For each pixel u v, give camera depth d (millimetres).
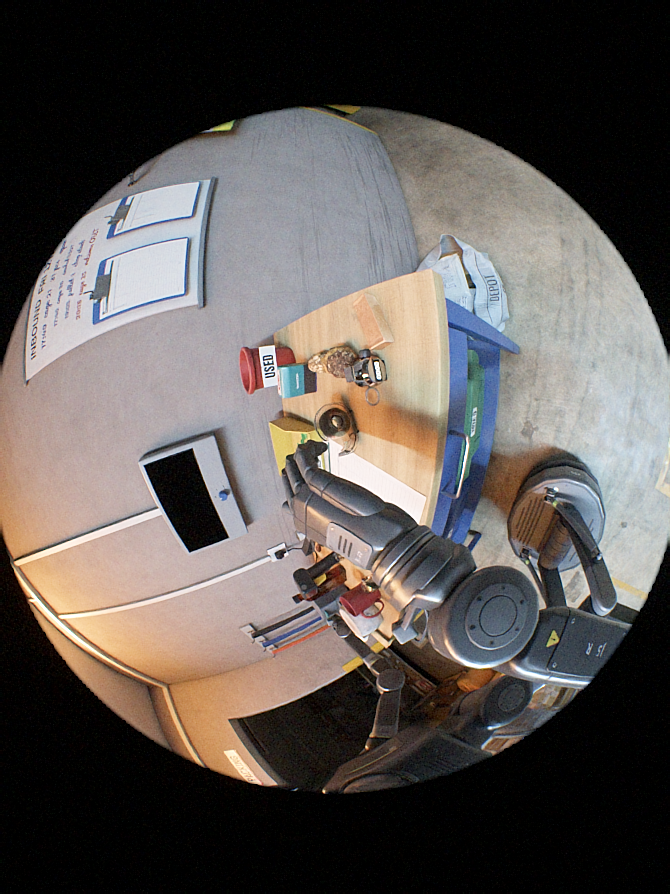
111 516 408
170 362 449
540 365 605
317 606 655
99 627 289
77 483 309
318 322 394
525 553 628
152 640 507
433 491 302
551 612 54
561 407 571
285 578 928
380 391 324
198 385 521
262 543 798
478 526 1122
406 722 1256
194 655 681
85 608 259
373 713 1583
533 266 398
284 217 441
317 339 417
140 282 278
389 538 137
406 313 234
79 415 290
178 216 228
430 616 119
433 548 121
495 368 679
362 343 319
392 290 234
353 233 606
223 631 779
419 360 248
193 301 416
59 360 184
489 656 53
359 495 154
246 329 551
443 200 493
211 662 767
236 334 539
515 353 638
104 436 366
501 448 906
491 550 1052
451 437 358
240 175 241
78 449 304
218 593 721
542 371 607
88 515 342
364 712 1627
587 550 264
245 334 555
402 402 295
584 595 398
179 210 215
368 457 400
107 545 395
